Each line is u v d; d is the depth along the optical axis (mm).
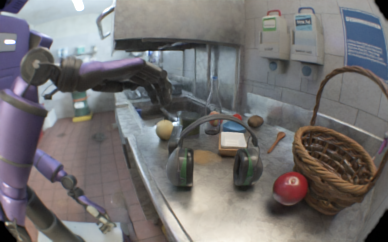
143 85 506
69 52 2910
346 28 338
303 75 560
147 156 546
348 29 332
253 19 770
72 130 2657
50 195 1083
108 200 1237
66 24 2591
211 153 571
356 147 296
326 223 211
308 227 223
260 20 731
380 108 284
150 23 572
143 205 867
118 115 1037
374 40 228
